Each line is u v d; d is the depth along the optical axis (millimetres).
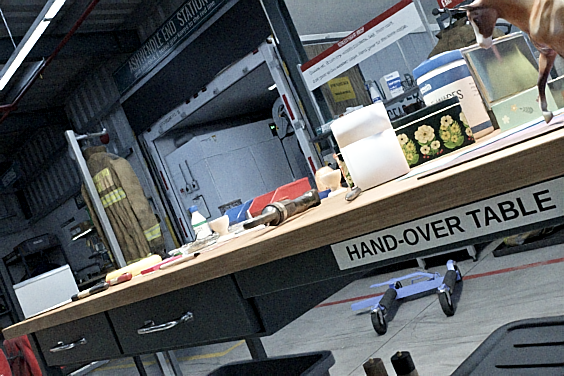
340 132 881
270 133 7877
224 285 872
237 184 7195
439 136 980
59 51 6430
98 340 1238
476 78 1025
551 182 502
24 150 10453
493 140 689
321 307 4348
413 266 4468
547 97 925
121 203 3543
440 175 540
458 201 520
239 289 861
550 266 3036
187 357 4528
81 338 1291
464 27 3584
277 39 5821
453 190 520
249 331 860
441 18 4257
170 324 948
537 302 2584
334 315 3921
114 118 8140
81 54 6599
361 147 863
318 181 1537
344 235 623
